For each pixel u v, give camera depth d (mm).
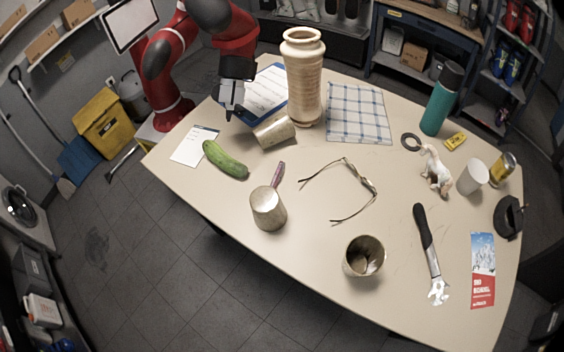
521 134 1415
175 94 836
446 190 476
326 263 469
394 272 433
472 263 394
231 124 727
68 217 1471
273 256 492
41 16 783
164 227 1360
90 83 1554
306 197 562
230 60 502
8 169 1044
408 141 619
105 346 897
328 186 571
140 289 1136
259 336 969
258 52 2398
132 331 980
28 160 1241
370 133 639
